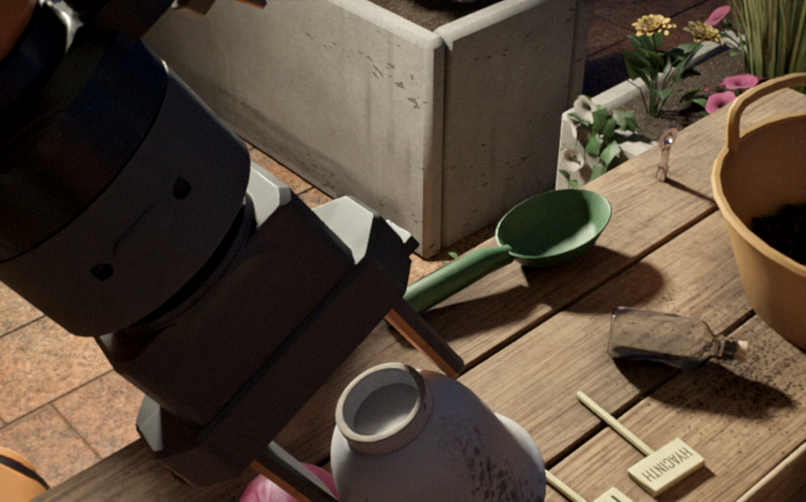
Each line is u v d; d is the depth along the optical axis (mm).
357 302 414
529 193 2423
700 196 1059
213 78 2635
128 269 351
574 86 2360
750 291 909
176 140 353
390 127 2185
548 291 947
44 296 359
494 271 941
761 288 880
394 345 893
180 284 359
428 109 2084
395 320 440
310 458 798
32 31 332
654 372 869
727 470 790
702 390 853
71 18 352
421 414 436
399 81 2104
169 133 351
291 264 399
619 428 814
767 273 854
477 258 929
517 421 827
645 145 1734
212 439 403
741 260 894
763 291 880
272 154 2571
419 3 2220
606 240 1004
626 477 784
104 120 334
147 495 771
